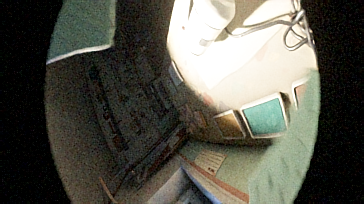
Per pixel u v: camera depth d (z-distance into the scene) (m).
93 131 1.493
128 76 2.425
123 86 2.327
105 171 1.259
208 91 0.439
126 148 1.880
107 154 1.641
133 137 2.129
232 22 0.219
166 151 1.041
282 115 0.178
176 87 0.714
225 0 0.136
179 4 0.334
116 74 2.326
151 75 2.031
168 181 0.639
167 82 0.793
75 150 0.764
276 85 0.182
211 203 0.424
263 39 0.171
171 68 0.622
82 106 1.394
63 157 0.493
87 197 0.572
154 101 1.914
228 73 0.307
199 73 0.435
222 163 0.414
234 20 0.211
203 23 0.178
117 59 2.415
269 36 0.155
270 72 0.187
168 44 0.539
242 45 0.226
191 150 0.799
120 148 1.791
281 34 0.129
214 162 0.460
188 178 0.691
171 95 0.883
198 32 0.205
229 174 0.329
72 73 1.285
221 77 0.340
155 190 0.619
